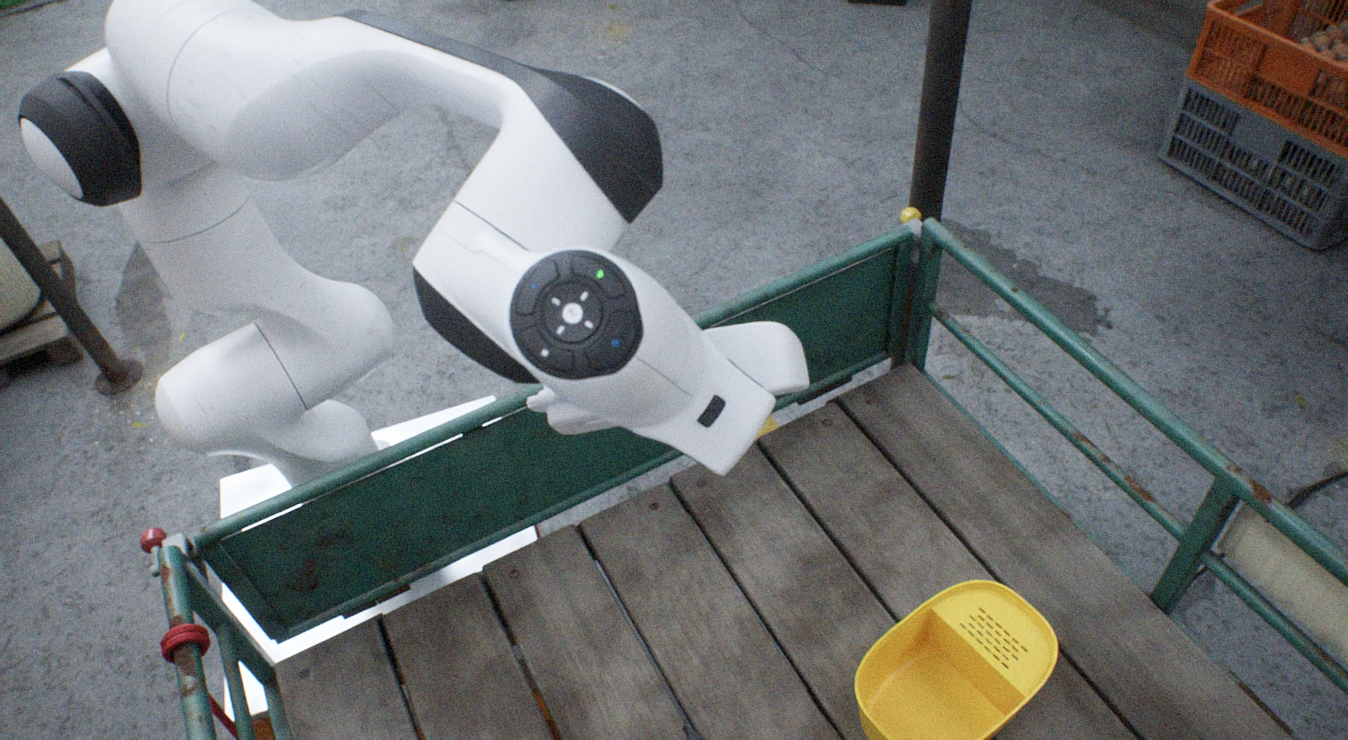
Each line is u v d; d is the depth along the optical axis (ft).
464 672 3.433
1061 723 3.122
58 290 6.833
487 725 3.288
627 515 3.845
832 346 4.040
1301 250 7.405
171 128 2.182
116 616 6.032
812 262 7.792
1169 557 5.681
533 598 3.622
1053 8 10.355
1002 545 3.600
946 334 7.107
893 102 9.326
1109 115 8.876
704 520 3.797
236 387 3.130
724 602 3.539
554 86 1.817
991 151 8.638
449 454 3.358
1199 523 3.028
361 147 9.597
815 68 9.888
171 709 5.560
